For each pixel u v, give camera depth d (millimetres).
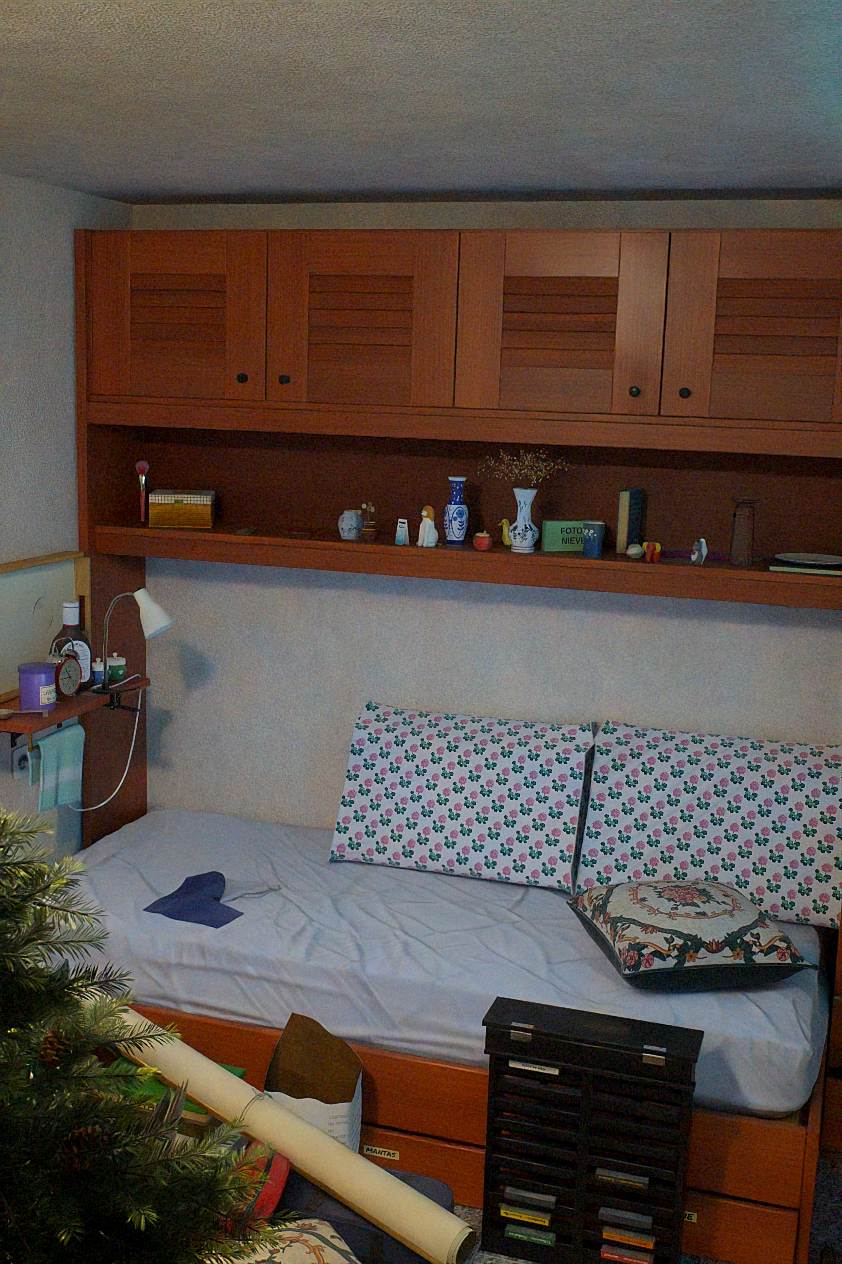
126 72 2193
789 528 3571
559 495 3743
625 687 3787
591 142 2711
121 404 3754
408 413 3522
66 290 3715
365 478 3907
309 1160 2803
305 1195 2835
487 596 3866
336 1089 3111
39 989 1211
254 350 3617
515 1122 2903
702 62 2004
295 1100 3025
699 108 2341
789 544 3577
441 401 3484
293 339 3579
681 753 3618
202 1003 3300
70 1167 1190
